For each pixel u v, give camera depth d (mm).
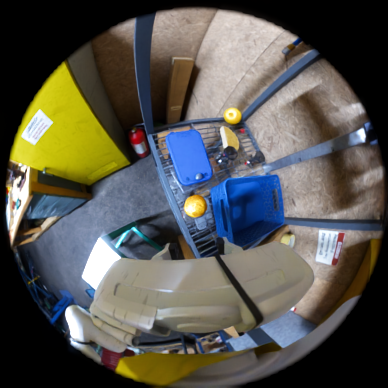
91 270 334
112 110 569
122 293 53
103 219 962
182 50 267
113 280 63
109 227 978
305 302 266
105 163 730
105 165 759
